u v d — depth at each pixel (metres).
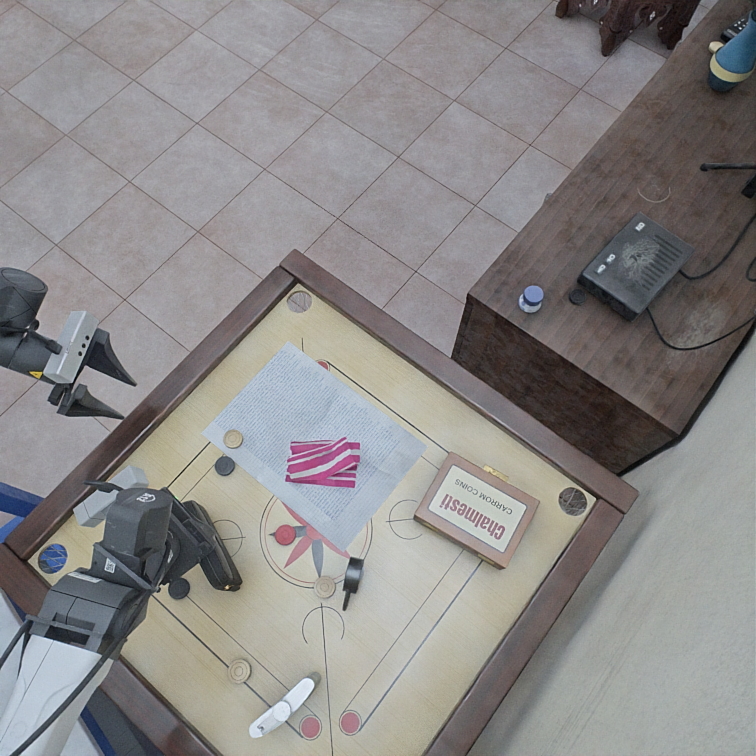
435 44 2.137
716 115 1.311
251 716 0.833
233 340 1.012
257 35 2.158
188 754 0.801
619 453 1.260
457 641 0.864
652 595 0.706
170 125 2.018
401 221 1.878
